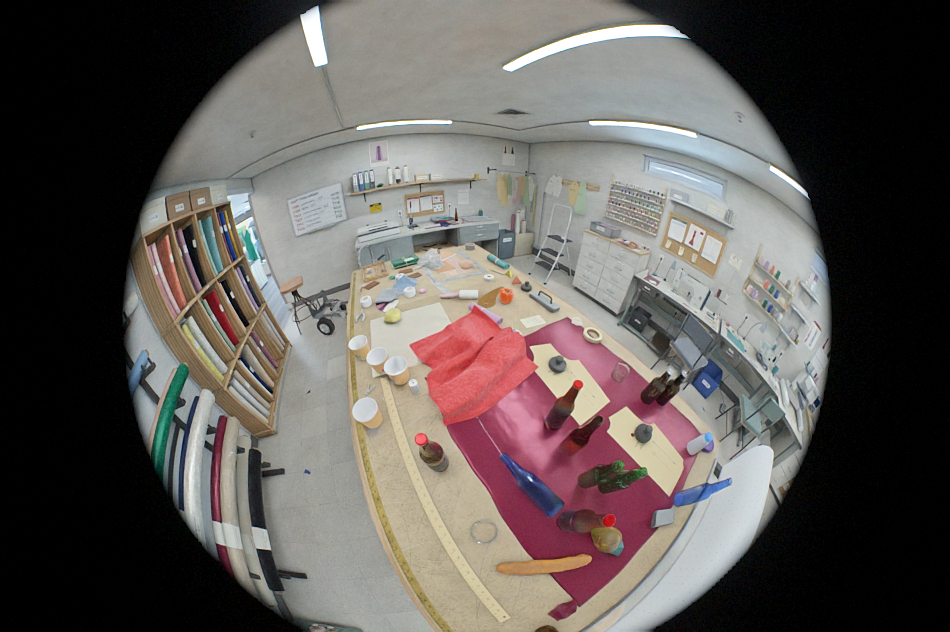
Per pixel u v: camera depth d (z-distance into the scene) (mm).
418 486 438
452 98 1139
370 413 607
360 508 865
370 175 2176
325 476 986
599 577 175
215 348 734
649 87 349
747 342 928
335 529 684
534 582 210
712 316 1276
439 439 562
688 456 379
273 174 1463
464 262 1483
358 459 480
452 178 2963
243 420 862
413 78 701
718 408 1141
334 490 920
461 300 1165
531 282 1343
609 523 194
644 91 416
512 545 309
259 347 1387
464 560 275
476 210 3532
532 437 563
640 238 2104
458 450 536
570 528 274
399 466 483
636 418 561
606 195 2299
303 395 1517
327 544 566
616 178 2022
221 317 839
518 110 1402
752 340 871
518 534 333
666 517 239
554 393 685
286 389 1531
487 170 3115
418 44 337
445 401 579
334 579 348
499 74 716
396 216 2938
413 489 432
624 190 2009
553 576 216
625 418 570
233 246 1001
